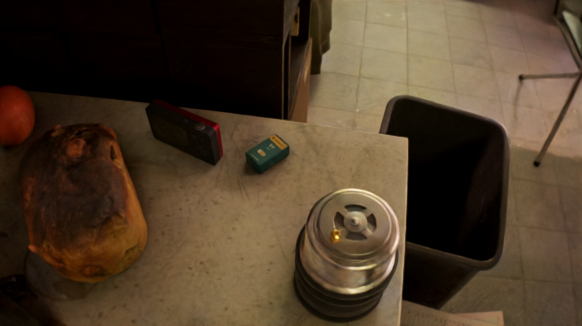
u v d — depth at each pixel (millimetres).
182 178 518
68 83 626
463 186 1196
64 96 593
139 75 604
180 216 487
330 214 359
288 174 528
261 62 557
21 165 412
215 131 493
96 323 406
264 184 518
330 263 342
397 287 448
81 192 387
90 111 576
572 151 1640
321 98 1733
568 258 1349
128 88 628
